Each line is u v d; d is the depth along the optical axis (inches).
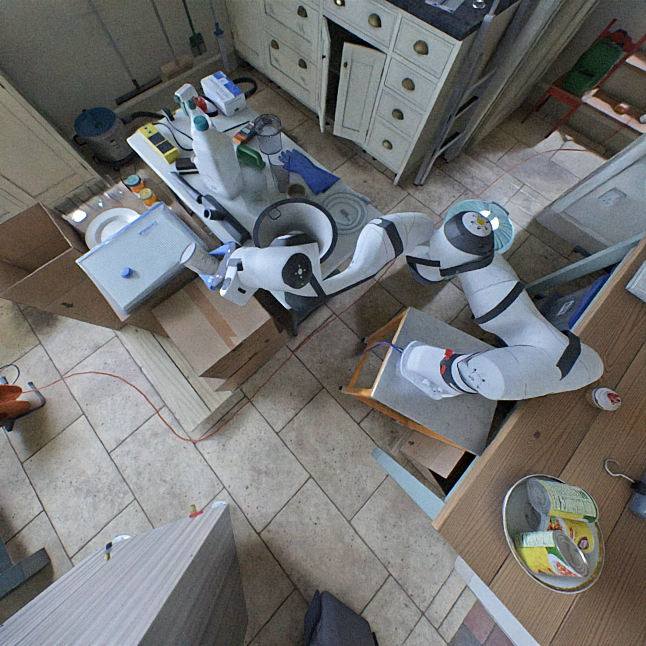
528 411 28.95
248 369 49.59
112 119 72.30
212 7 75.23
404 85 55.84
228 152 33.48
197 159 35.95
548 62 73.50
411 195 76.73
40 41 60.94
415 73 53.54
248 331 33.76
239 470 53.70
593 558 22.83
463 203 53.81
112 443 55.22
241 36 84.31
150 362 57.16
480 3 44.93
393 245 21.46
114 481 52.97
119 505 51.65
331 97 81.10
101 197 47.03
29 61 61.89
